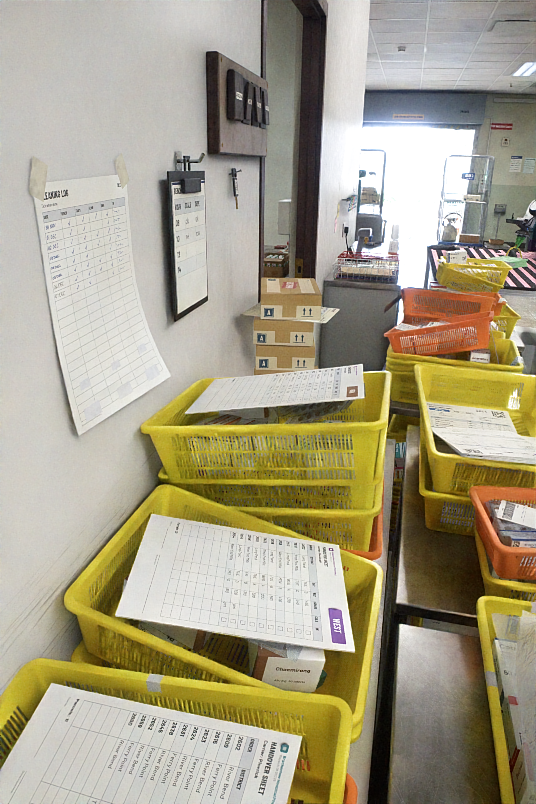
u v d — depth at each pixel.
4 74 0.504
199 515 1.005
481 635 0.728
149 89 0.786
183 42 0.877
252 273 1.453
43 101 0.564
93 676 0.613
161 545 0.785
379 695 1.298
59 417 0.662
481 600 0.786
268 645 0.677
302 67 2.154
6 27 0.497
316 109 2.191
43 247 0.593
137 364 0.798
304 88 2.182
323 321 1.265
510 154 10.602
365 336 2.845
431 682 0.771
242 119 1.092
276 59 3.814
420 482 1.084
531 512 0.921
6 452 0.573
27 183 0.557
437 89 10.129
